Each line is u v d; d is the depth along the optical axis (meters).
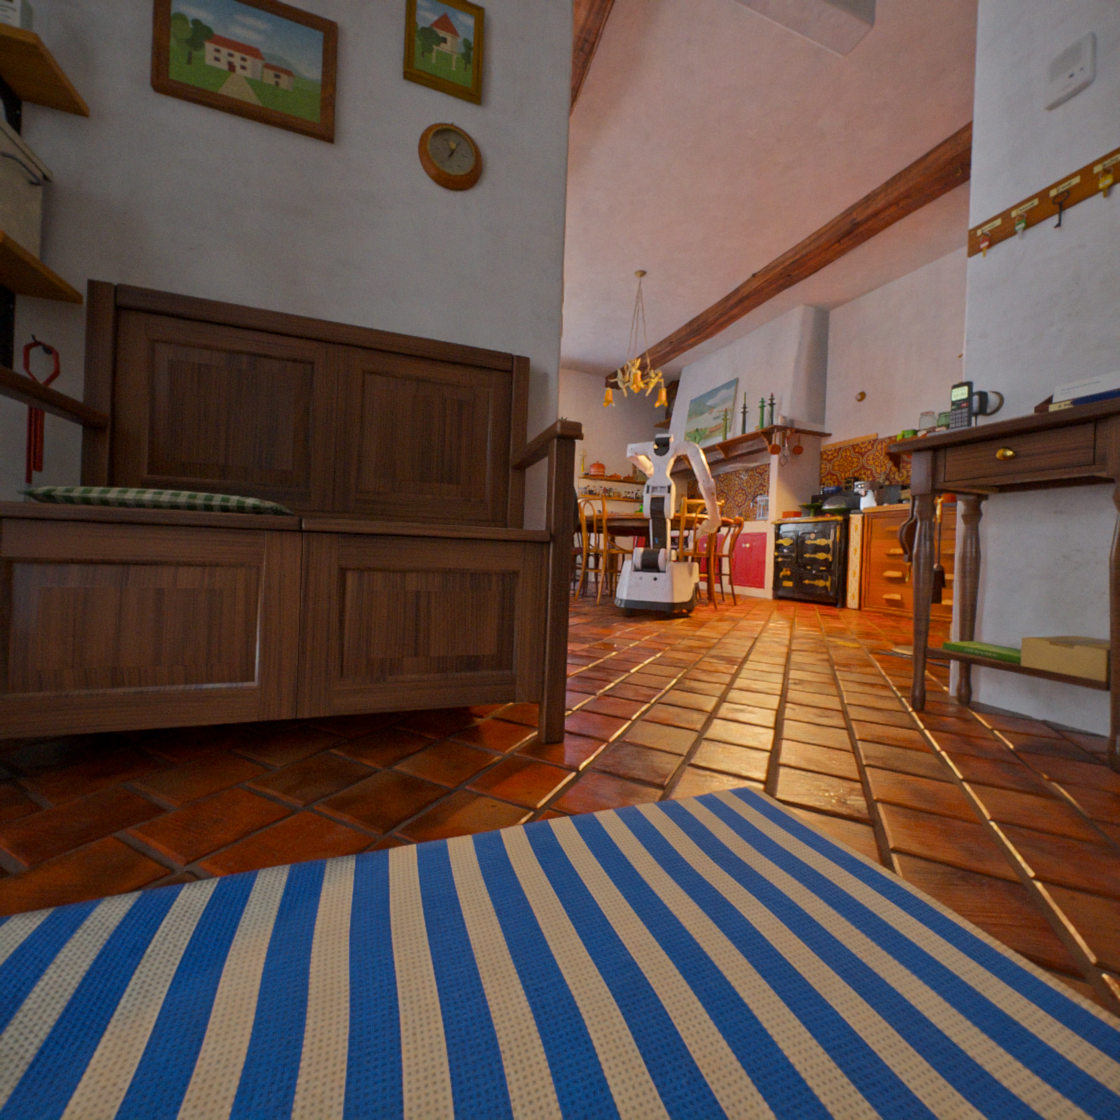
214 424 1.195
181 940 0.484
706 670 1.780
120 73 1.151
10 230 0.988
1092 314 1.279
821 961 0.492
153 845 0.647
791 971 0.478
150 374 1.155
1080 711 1.274
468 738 1.049
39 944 0.472
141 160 1.167
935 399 4.283
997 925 0.559
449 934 0.507
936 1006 0.446
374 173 1.341
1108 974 0.502
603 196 3.735
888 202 3.415
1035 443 1.156
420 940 0.498
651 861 0.640
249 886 0.562
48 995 0.422
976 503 1.448
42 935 0.482
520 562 1.017
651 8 2.380
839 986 0.463
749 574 5.580
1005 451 1.186
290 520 0.851
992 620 1.468
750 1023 0.423
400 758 0.943
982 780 0.938
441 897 0.558
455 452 1.392
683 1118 0.349
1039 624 1.361
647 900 0.569
